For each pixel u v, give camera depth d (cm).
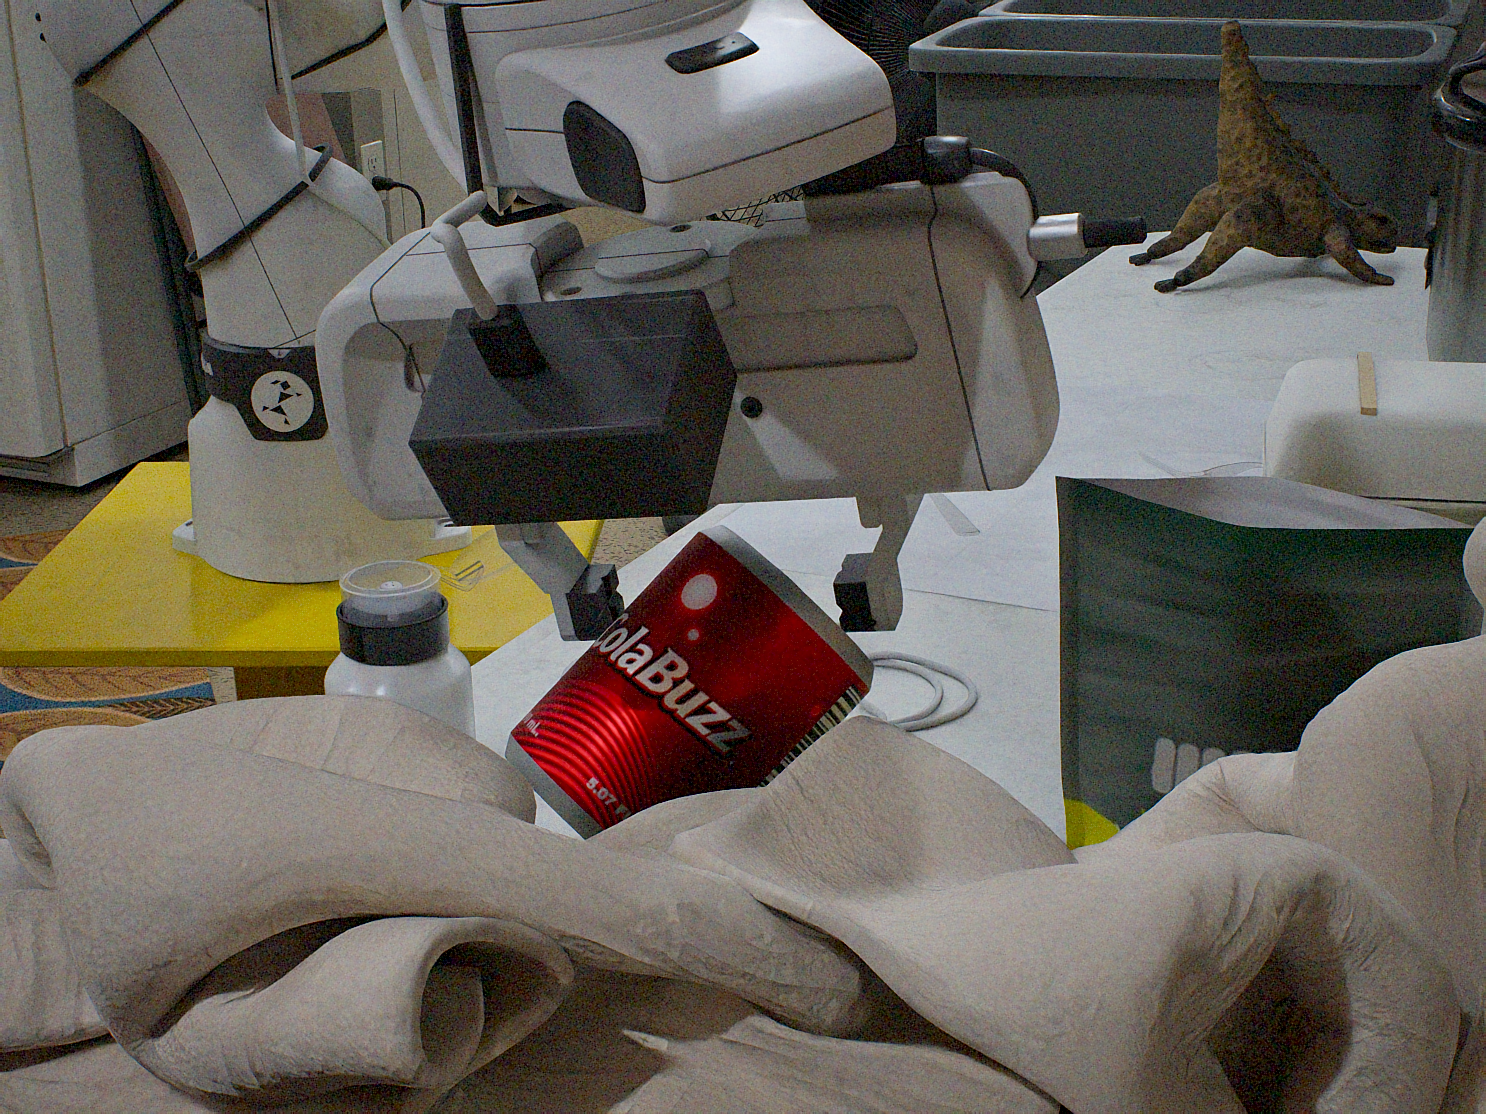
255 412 129.8
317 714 49.7
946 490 58.0
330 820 39.3
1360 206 183.0
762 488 59.4
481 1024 38.1
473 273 50.2
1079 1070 39.8
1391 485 89.4
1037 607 115.4
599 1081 40.7
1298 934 44.2
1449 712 49.0
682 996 41.4
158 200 368.1
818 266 55.9
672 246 59.0
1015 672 107.7
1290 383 95.1
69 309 360.2
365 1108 39.9
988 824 47.2
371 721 49.1
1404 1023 44.7
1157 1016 40.6
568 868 39.7
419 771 47.6
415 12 123.2
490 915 39.5
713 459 52.9
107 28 121.5
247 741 49.5
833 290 56.1
